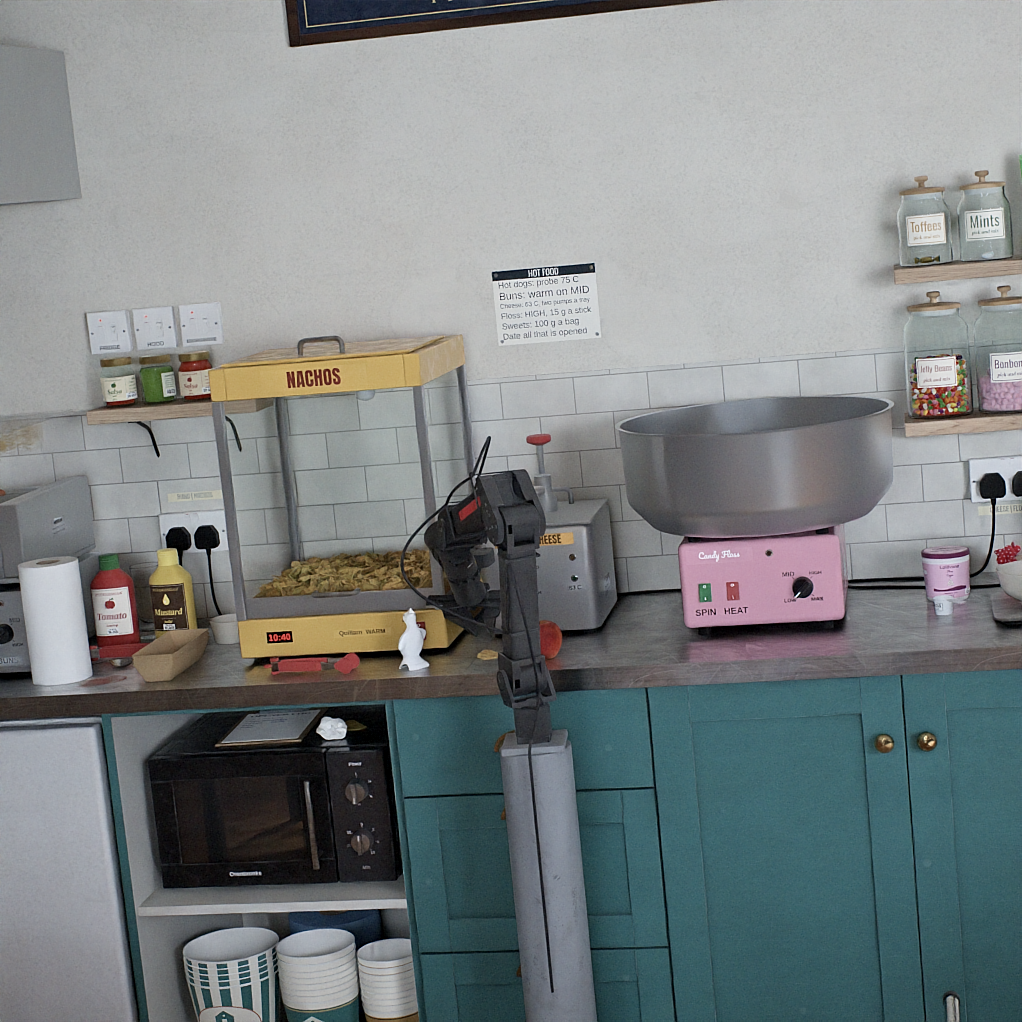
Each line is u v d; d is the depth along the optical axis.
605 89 4.214
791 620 3.855
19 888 4.043
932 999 3.753
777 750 3.738
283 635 4.005
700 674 3.706
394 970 4.033
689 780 3.766
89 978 4.047
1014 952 3.722
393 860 3.986
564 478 4.347
